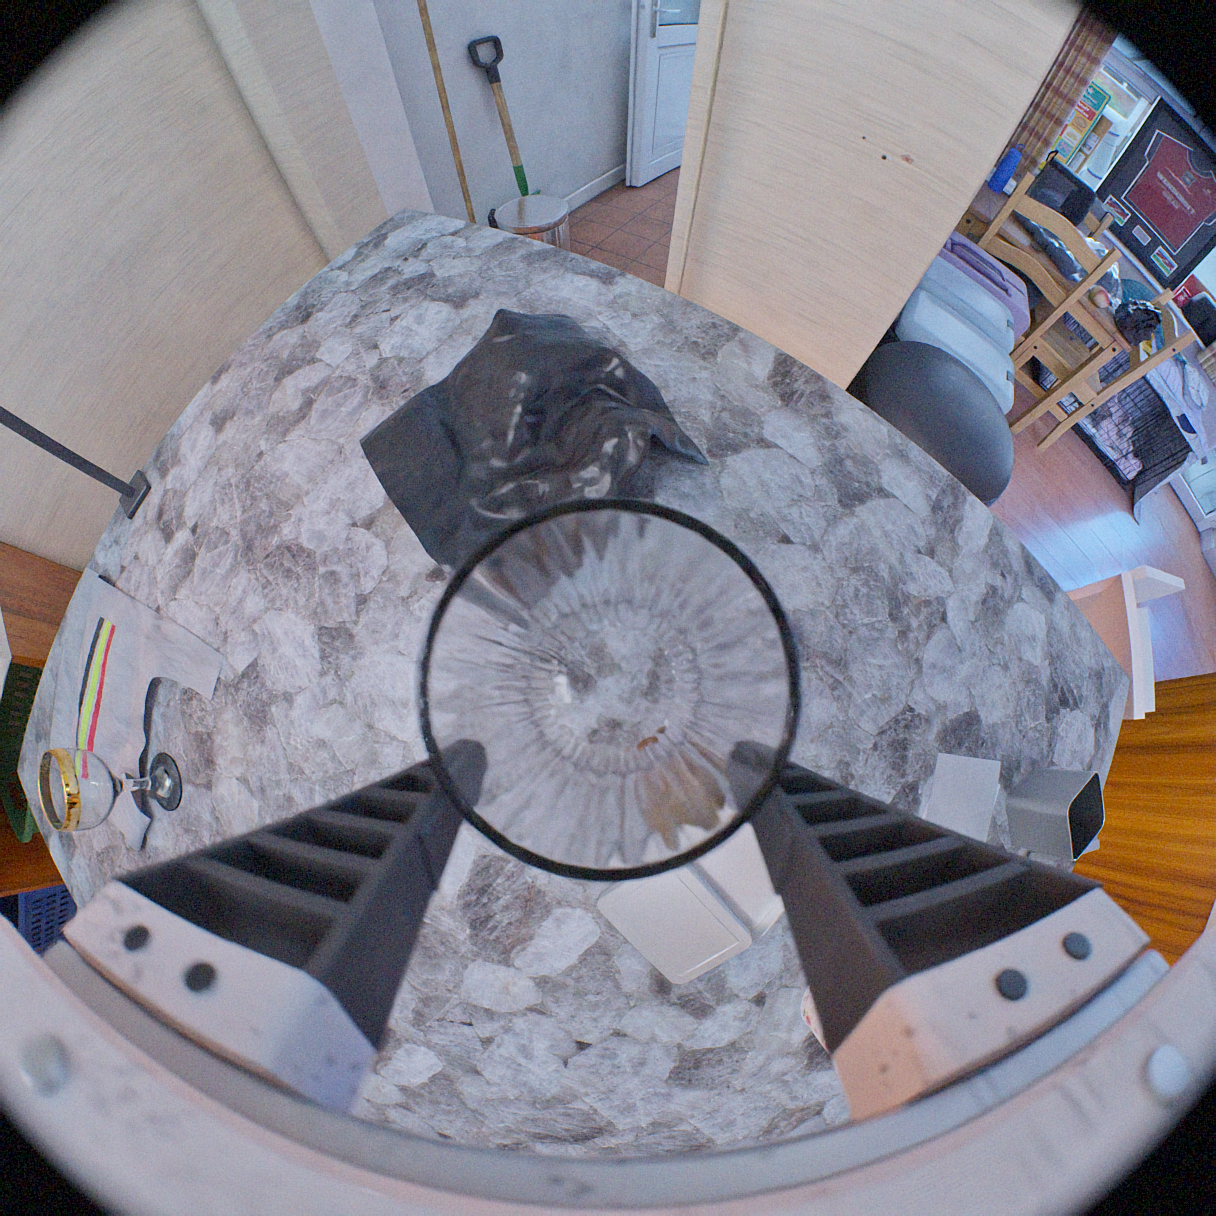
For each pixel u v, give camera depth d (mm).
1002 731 363
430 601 400
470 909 340
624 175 1736
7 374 313
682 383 450
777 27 165
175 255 548
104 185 269
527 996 320
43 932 432
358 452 437
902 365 610
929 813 348
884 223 317
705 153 354
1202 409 701
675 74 1155
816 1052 292
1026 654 380
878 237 337
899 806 352
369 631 395
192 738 370
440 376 457
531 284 490
